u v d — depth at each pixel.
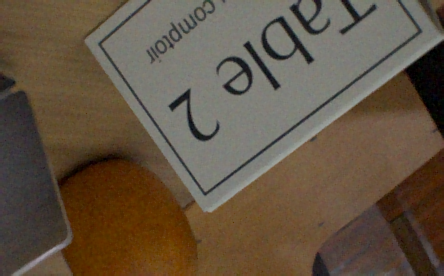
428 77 1.286
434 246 4.258
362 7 0.403
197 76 0.430
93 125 0.506
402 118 1.590
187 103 0.433
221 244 1.702
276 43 0.417
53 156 0.515
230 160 0.431
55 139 0.502
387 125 1.587
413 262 3.710
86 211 0.515
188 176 0.438
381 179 1.766
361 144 1.605
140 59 0.436
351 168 1.669
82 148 0.520
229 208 1.593
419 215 3.842
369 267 4.116
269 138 0.424
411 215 3.803
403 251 3.730
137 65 0.437
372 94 1.521
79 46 0.447
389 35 0.402
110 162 0.530
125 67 0.439
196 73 0.429
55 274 0.632
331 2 0.407
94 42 0.442
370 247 3.910
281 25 0.415
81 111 0.491
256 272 1.822
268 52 0.418
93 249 0.511
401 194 3.569
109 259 0.508
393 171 1.759
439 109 1.278
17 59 0.436
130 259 0.506
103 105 0.495
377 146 1.639
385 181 1.782
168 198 0.526
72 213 0.519
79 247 0.515
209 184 0.436
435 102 1.281
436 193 3.717
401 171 1.775
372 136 1.598
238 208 1.608
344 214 1.831
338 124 1.509
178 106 0.434
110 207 0.513
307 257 1.896
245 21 0.419
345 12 0.406
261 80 0.421
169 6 0.428
